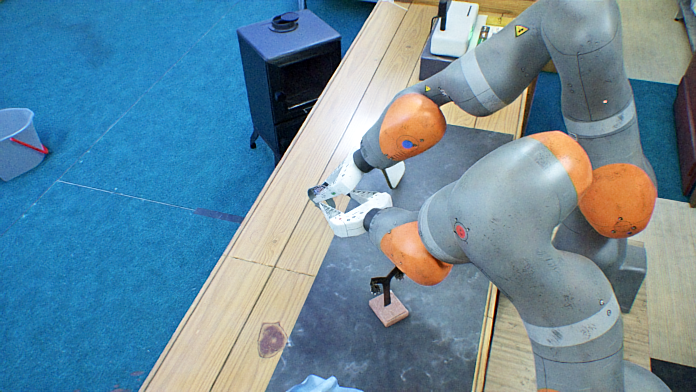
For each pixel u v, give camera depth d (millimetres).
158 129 3581
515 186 726
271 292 1458
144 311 2576
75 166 3333
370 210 1270
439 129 1206
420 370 1289
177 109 3738
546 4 1064
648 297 2576
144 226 2966
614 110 1102
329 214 1333
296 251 1557
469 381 1267
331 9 4758
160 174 3265
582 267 789
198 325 1390
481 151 1853
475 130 1935
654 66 4002
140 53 4285
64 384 2323
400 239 1127
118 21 4676
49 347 2450
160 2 4922
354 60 2291
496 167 744
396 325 1377
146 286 2680
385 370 1291
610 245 1365
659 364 2329
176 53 4274
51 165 3344
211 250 2835
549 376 832
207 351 1337
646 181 1183
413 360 1307
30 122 3217
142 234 2924
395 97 1299
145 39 4443
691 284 2623
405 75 2201
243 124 3602
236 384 1274
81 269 2763
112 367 2374
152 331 2498
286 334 1366
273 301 1437
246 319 1400
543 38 1075
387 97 2093
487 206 724
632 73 3942
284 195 1721
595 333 784
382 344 1340
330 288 1462
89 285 2691
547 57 1126
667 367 2319
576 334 784
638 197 1176
